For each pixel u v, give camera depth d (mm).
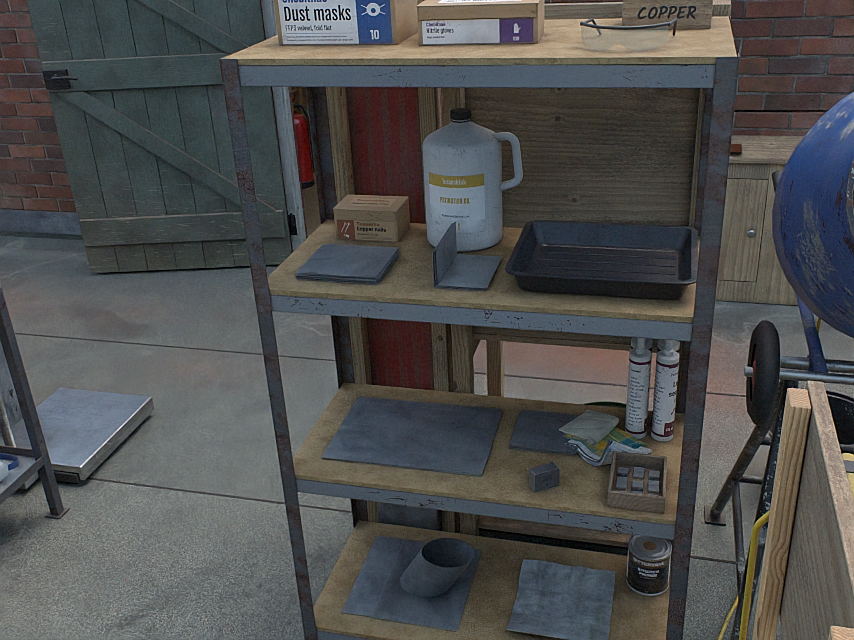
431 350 2405
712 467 2951
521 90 2016
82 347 3962
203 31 4134
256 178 4464
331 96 2116
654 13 1676
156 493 2979
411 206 2236
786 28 3674
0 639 2430
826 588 832
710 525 2695
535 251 1939
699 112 1896
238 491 2960
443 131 1912
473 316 1749
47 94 4693
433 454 2077
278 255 4644
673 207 2044
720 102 1457
